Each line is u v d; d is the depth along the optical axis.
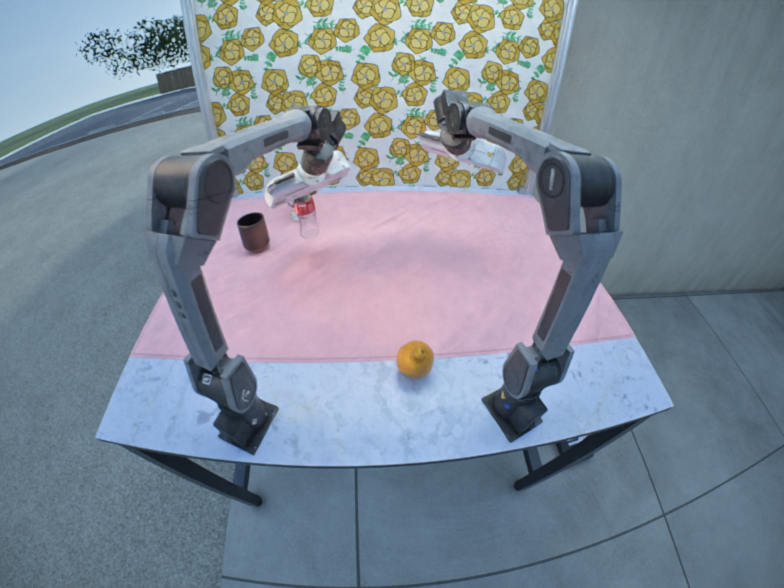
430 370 0.540
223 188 0.277
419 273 0.772
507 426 0.486
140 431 0.432
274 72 0.788
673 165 1.278
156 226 0.270
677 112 1.059
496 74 0.836
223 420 0.401
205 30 0.649
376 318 0.663
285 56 0.756
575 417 0.496
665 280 1.986
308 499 1.107
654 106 1.057
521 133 0.337
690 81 0.933
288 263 0.786
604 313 0.689
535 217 1.015
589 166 0.259
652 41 0.841
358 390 0.540
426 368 0.524
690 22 0.742
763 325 1.838
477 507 1.098
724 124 1.056
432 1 0.669
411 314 0.674
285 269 0.769
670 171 1.307
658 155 1.244
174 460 0.584
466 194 1.105
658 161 1.270
